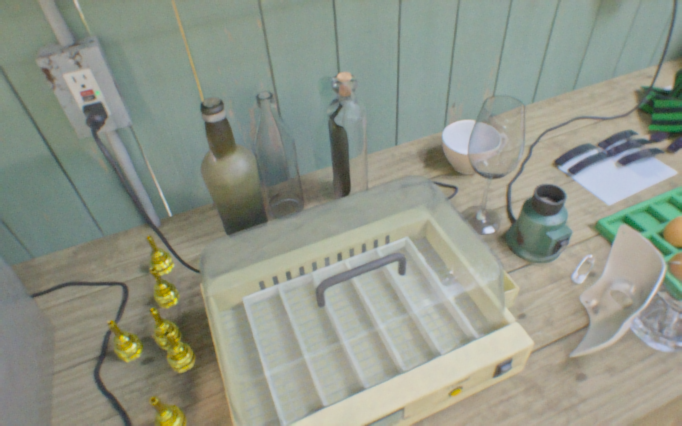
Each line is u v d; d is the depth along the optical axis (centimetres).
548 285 70.3
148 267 76.8
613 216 77.0
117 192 78.3
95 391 61.8
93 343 67.1
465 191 86.1
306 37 74.4
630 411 56.5
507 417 56.8
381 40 80.2
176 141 76.7
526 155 92.7
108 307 71.4
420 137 98.8
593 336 62.6
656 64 115.8
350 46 78.5
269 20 70.3
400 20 79.4
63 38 59.0
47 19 57.7
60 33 58.5
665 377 59.3
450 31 84.8
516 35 91.7
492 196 84.8
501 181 87.6
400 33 81.0
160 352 65.5
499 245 76.4
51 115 66.4
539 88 104.1
